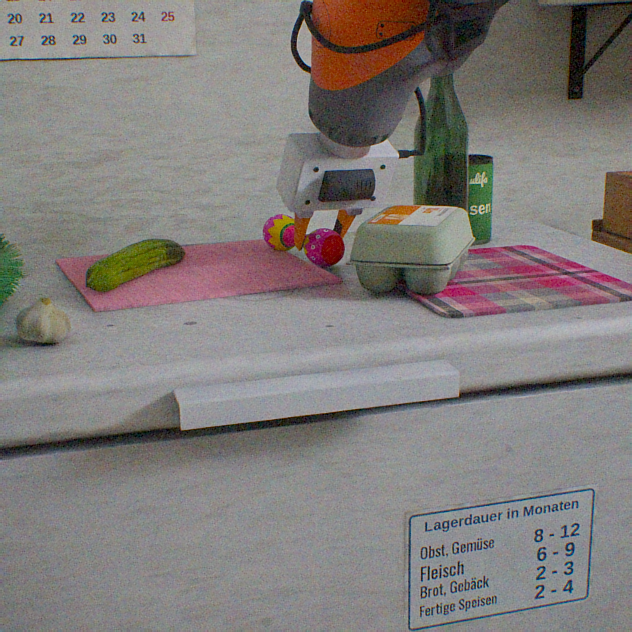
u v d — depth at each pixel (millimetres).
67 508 828
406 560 932
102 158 1363
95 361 837
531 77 1502
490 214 1276
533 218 1564
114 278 1044
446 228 997
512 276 1081
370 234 1003
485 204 1260
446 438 910
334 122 1020
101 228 1387
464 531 941
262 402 810
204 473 854
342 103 1000
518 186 1543
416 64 965
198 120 1385
